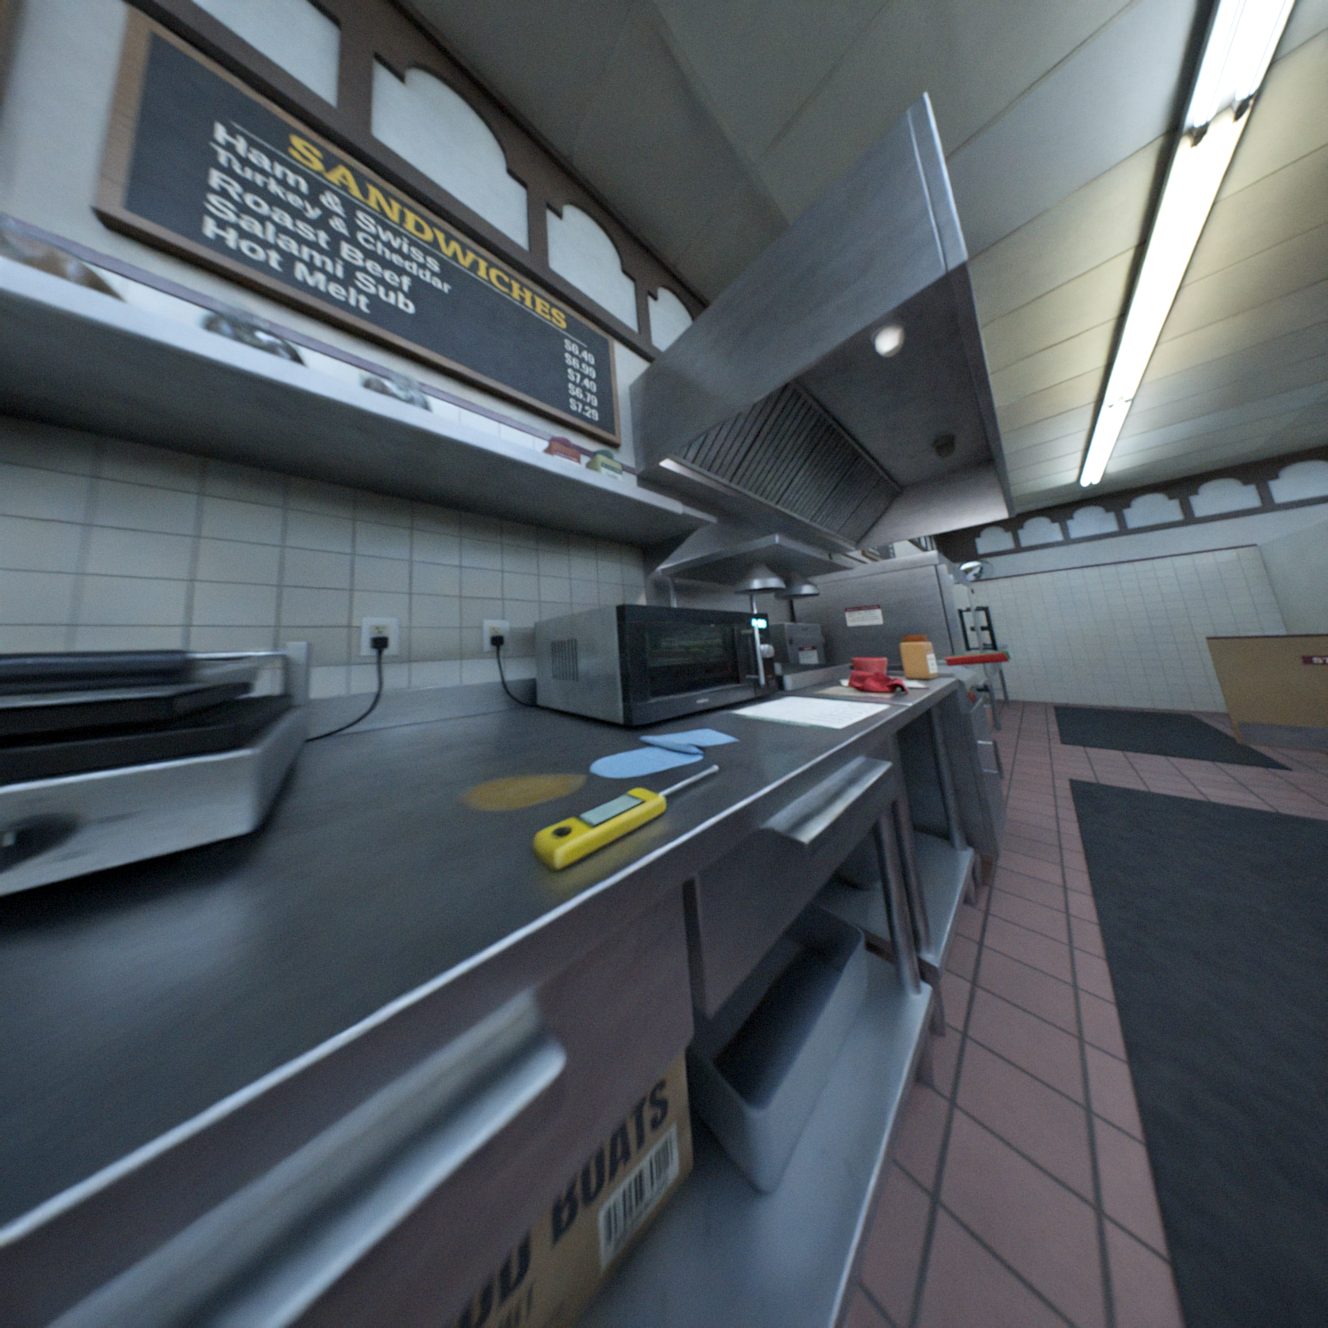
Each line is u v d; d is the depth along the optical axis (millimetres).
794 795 362
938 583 1556
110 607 544
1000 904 1025
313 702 645
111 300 372
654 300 1657
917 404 1600
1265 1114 560
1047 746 2406
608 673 634
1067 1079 620
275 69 788
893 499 2488
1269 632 2967
